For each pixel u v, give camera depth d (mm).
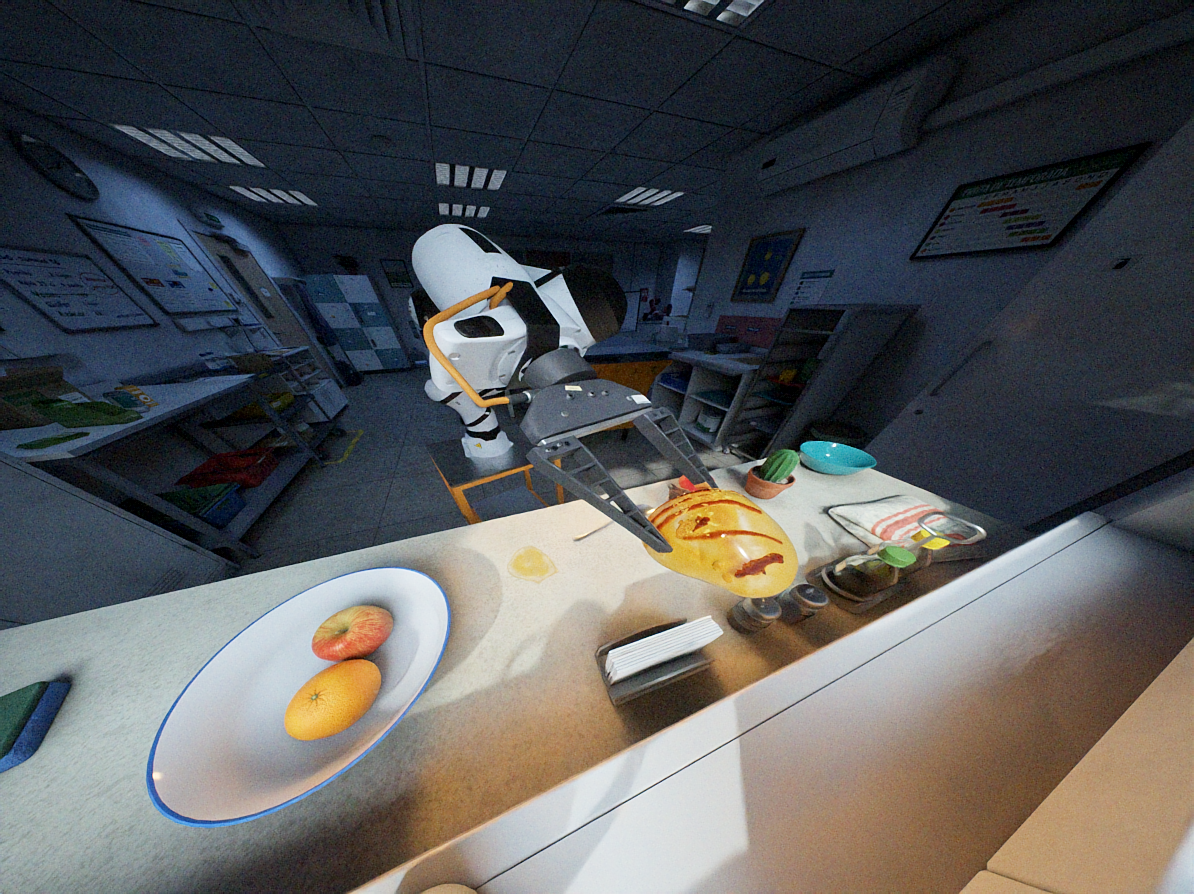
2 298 1175
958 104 1159
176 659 361
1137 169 930
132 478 1475
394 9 995
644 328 5906
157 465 1601
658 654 272
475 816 249
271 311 3066
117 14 1030
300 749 276
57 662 359
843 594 408
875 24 1093
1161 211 675
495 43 1159
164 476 1617
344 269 4230
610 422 220
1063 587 329
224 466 1910
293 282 3328
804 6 1023
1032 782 197
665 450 241
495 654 363
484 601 427
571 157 2096
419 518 1665
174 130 1734
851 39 1156
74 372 1385
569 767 275
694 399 2491
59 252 1460
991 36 1083
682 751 212
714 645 370
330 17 1027
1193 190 642
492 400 186
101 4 995
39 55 1197
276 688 320
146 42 1142
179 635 387
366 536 1541
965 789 195
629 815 186
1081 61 936
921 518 356
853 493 654
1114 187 968
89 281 1551
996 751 211
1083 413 835
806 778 200
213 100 1471
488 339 176
